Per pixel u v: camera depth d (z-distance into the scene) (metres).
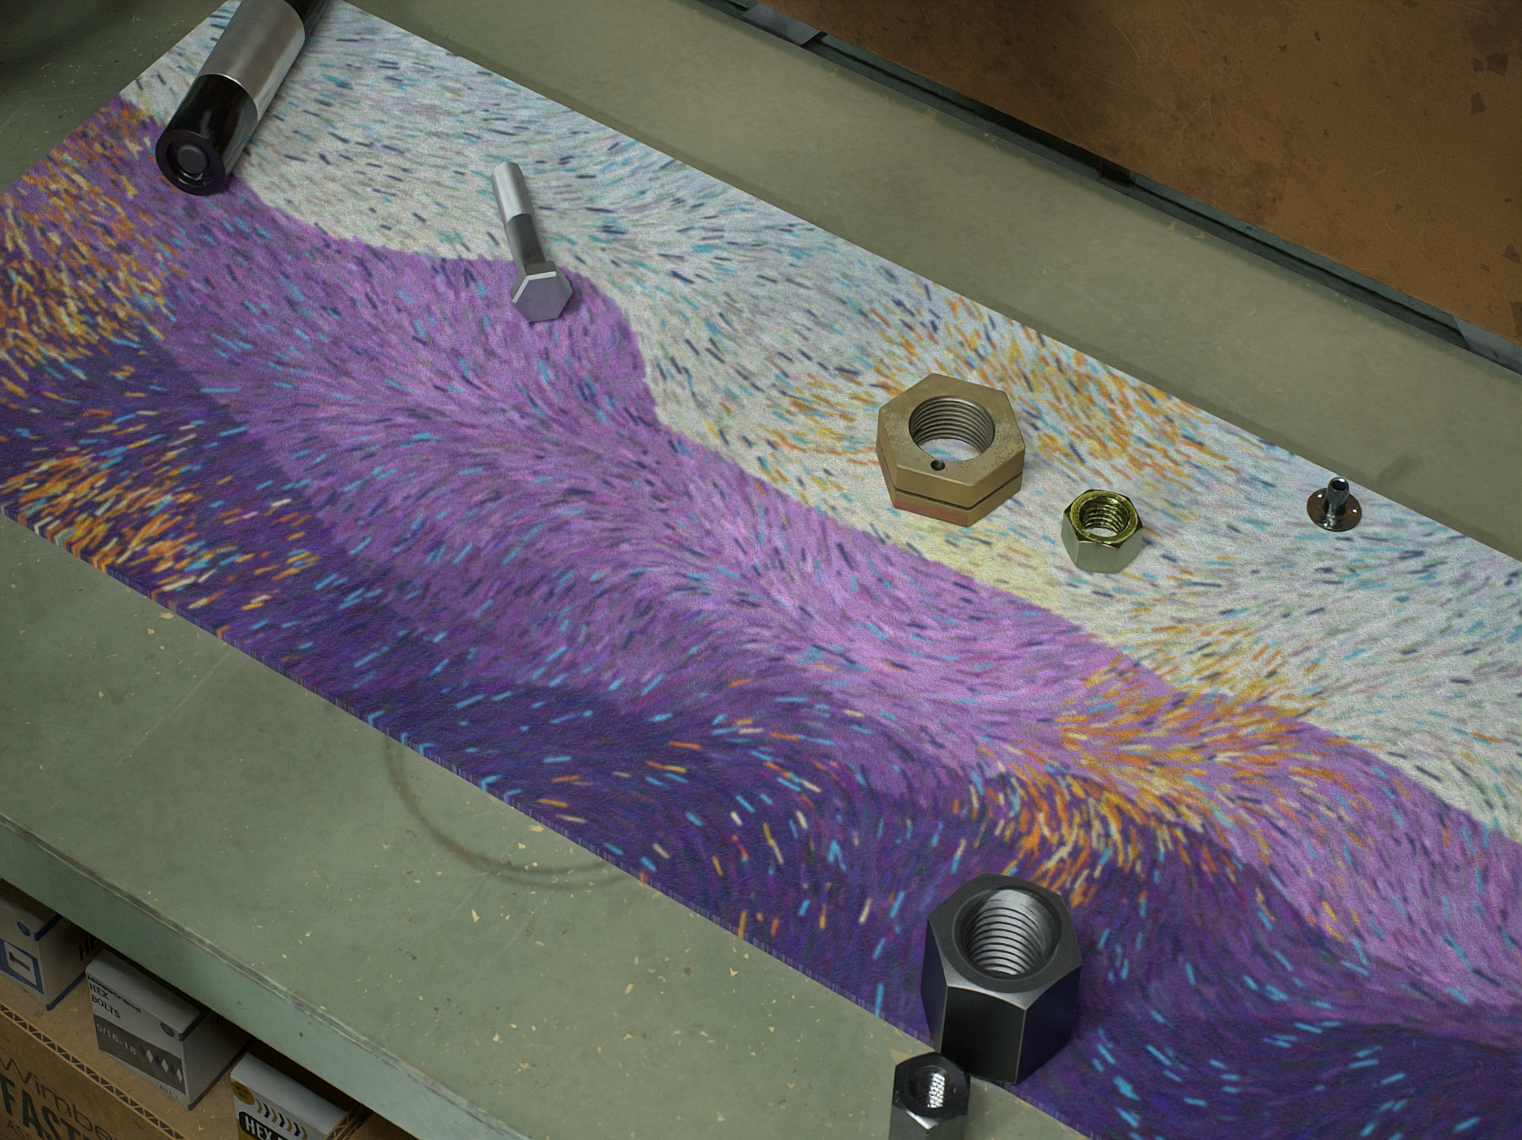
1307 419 1.165
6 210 1.207
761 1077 0.969
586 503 1.118
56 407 1.140
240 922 1.000
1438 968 1.000
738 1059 0.973
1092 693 1.069
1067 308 1.199
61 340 1.162
